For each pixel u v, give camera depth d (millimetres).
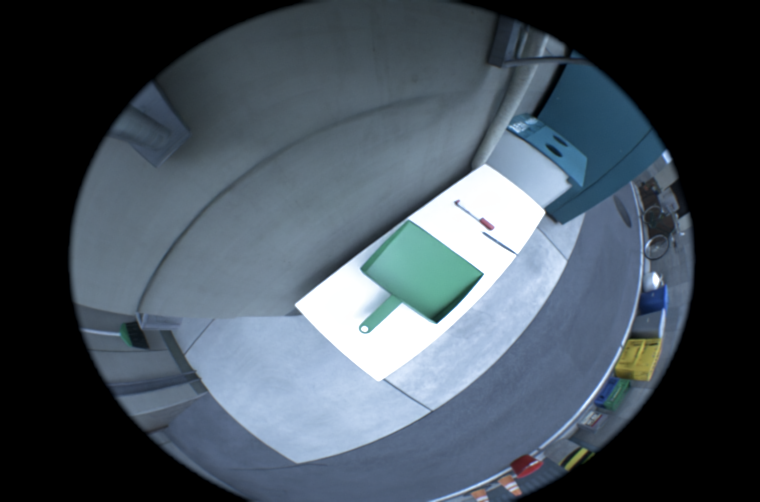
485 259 481
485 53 124
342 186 328
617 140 245
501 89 283
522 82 207
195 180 121
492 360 876
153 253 122
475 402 796
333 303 454
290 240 352
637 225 1181
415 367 885
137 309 123
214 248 217
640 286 909
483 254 485
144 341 516
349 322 441
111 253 58
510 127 448
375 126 241
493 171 573
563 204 922
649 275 779
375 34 67
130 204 64
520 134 438
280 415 765
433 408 799
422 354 906
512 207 529
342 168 287
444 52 119
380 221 608
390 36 74
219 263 246
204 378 799
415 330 434
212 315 315
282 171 212
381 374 403
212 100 64
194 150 95
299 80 102
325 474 548
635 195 1433
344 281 469
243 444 598
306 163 228
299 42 51
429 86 195
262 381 840
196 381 737
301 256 430
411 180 489
